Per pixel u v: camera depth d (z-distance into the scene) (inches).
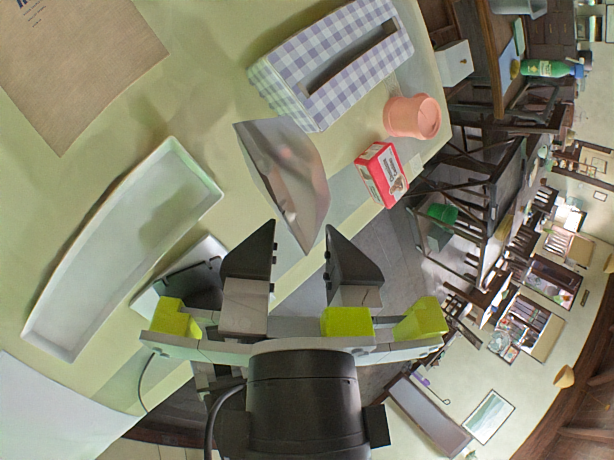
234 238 14.93
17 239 6.69
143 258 11.50
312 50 9.41
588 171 160.42
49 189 7.43
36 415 7.16
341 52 11.25
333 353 3.48
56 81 5.74
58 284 8.60
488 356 133.95
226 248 14.87
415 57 16.68
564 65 18.49
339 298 4.59
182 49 8.91
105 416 12.61
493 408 106.74
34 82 4.99
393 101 16.51
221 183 13.13
